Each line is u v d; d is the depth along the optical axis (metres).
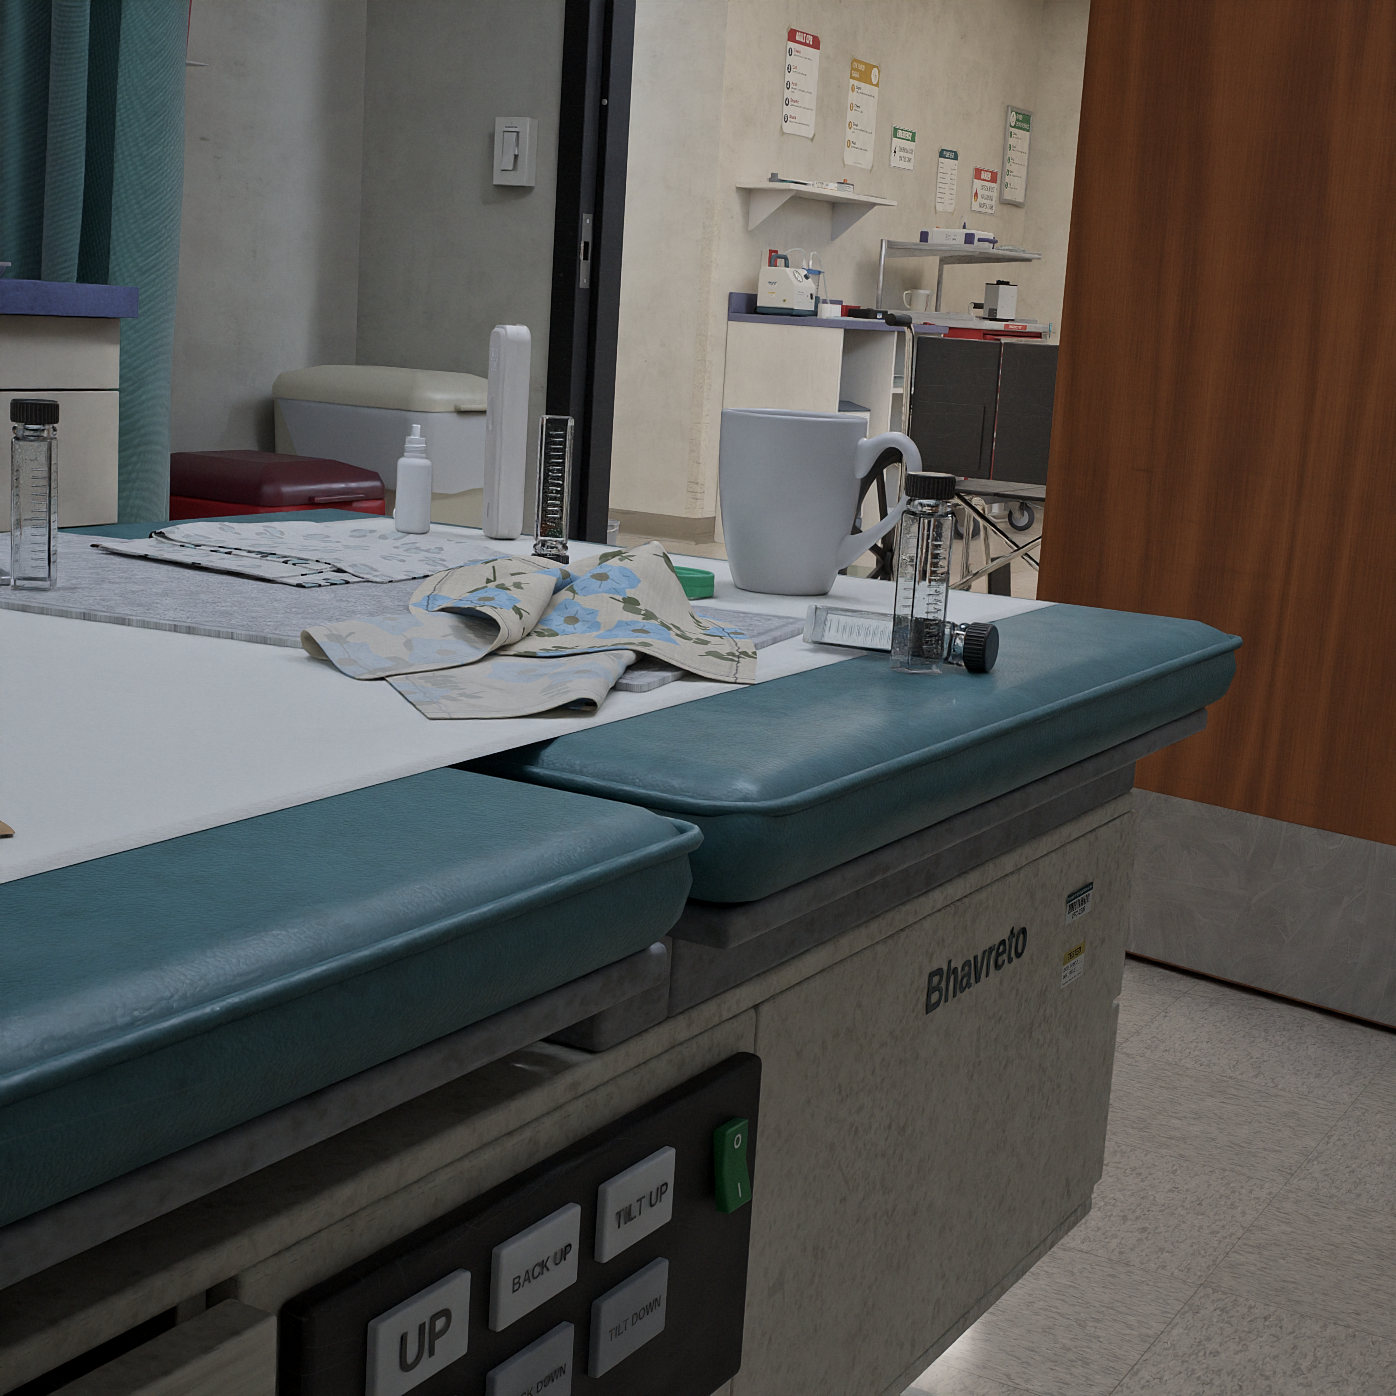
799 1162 0.897
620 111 3.634
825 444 1.181
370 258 3.851
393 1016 0.556
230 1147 0.529
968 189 10.070
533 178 3.642
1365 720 2.869
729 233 8.199
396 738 0.761
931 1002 1.000
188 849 0.599
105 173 2.805
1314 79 2.834
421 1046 0.598
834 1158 0.928
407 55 3.753
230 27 3.502
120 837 0.606
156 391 2.843
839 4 8.700
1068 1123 1.207
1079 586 3.153
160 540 1.198
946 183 9.840
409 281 3.813
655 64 8.134
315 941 0.538
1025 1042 1.123
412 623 0.925
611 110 3.610
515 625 0.937
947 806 0.871
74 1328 0.533
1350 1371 1.936
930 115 9.595
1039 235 10.685
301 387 3.579
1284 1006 2.988
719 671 0.929
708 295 8.140
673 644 0.956
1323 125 2.831
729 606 1.151
